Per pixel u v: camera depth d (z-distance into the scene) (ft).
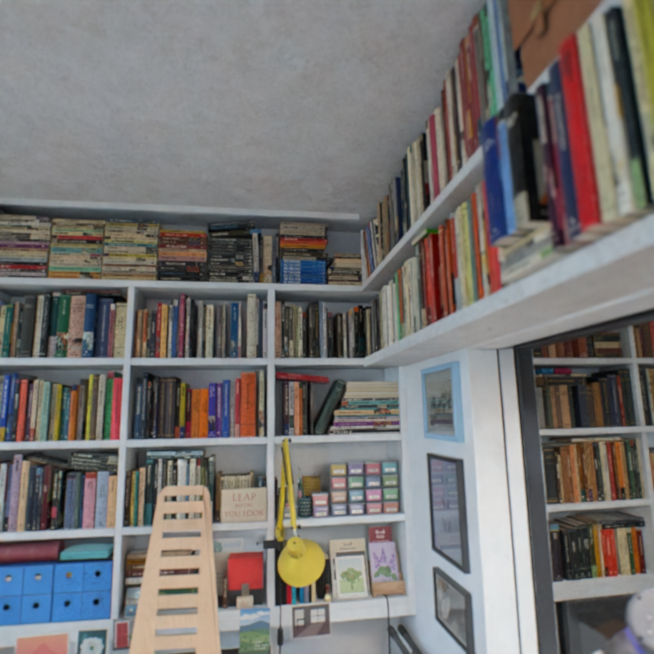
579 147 1.987
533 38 2.607
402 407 6.415
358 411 6.334
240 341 6.249
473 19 3.289
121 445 5.784
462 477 4.656
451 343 4.372
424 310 4.270
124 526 5.662
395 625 6.601
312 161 5.378
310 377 6.341
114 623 5.418
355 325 6.533
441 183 3.903
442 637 5.144
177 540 5.158
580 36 2.017
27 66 3.809
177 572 5.736
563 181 2.126
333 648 6.424
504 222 2.526
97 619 5.426
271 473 5.999
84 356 5.916
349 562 6.204
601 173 1.894
